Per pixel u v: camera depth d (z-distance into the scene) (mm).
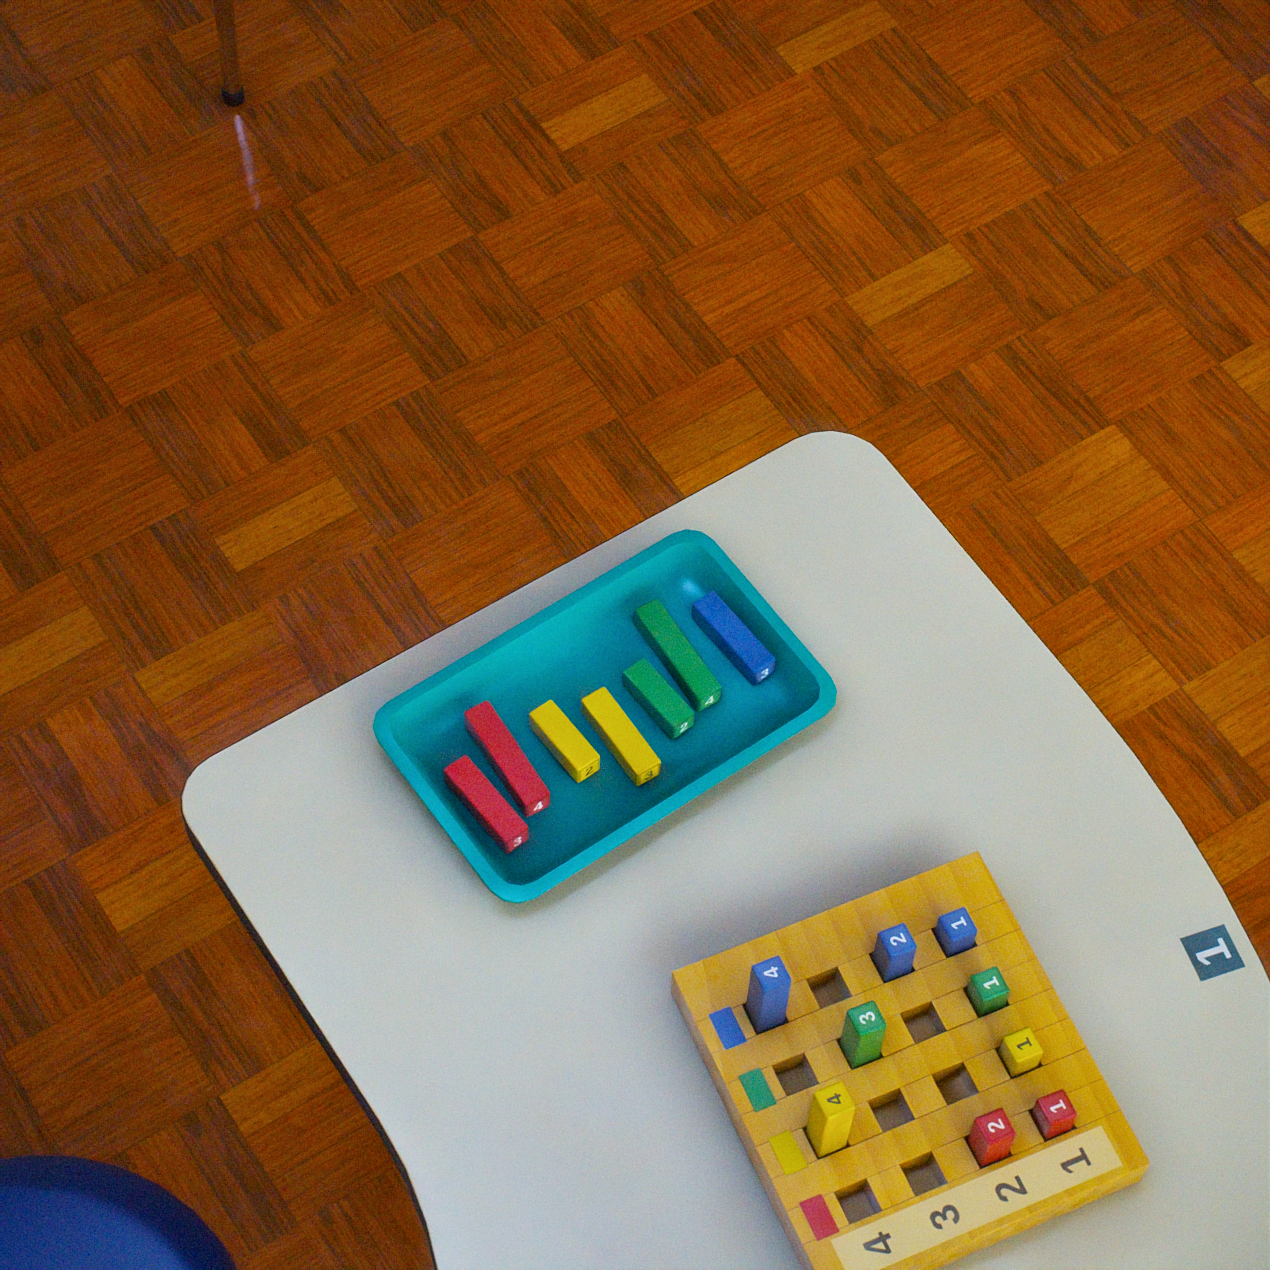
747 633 2046
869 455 2163
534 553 2983
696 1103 1884
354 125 3285
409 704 2007
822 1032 1875
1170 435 3085
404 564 2971
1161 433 3086
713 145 3284
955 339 3146
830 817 1999
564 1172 1857
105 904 2757
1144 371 3129
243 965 2727
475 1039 1904
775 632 2046
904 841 1991
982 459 3062
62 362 3096
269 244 3190
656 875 1972
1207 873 1984
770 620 2051
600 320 3146
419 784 1973
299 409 3072
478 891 1962
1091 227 3235
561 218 3221
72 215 3204
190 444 3044
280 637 2921
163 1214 2067
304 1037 2690
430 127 3286
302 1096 2659
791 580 2102
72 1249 2045
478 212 3222
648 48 3360
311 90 3311
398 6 3384
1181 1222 1850
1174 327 3163
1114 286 3191
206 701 2879
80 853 2785
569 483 3031
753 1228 1840
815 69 3349
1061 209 3247
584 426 3070
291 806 1992
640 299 3163
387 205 3224
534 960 1935
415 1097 1881
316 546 2980
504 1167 1857
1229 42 3390
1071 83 3349
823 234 3219
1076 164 3283
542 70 3337
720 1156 1865
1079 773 2023
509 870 1963
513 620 2077
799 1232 1803
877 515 2134
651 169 3262
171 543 2977
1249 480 3057
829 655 2069
